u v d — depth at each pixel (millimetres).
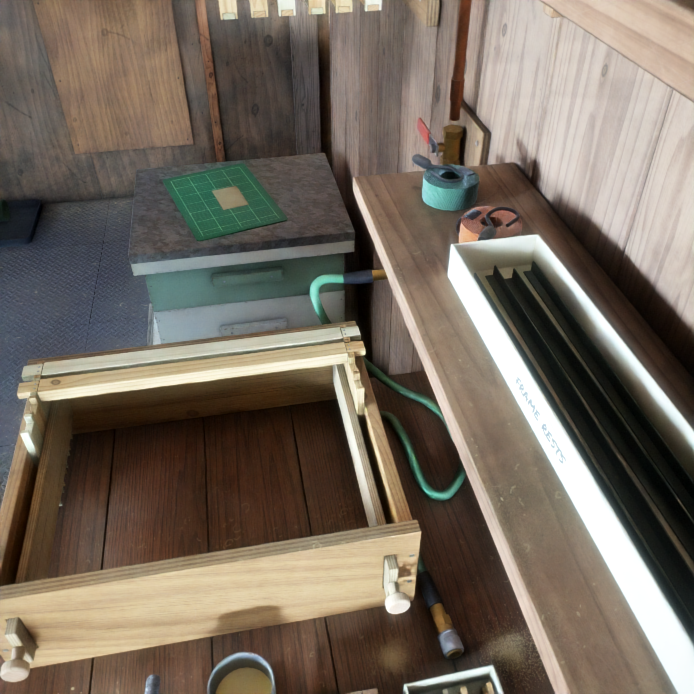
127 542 936
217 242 1676
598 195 648
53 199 3405
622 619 386
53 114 3147
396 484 851
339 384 1026
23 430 879
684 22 175
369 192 769
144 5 2920
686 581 395
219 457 1049
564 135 699
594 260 662
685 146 517
